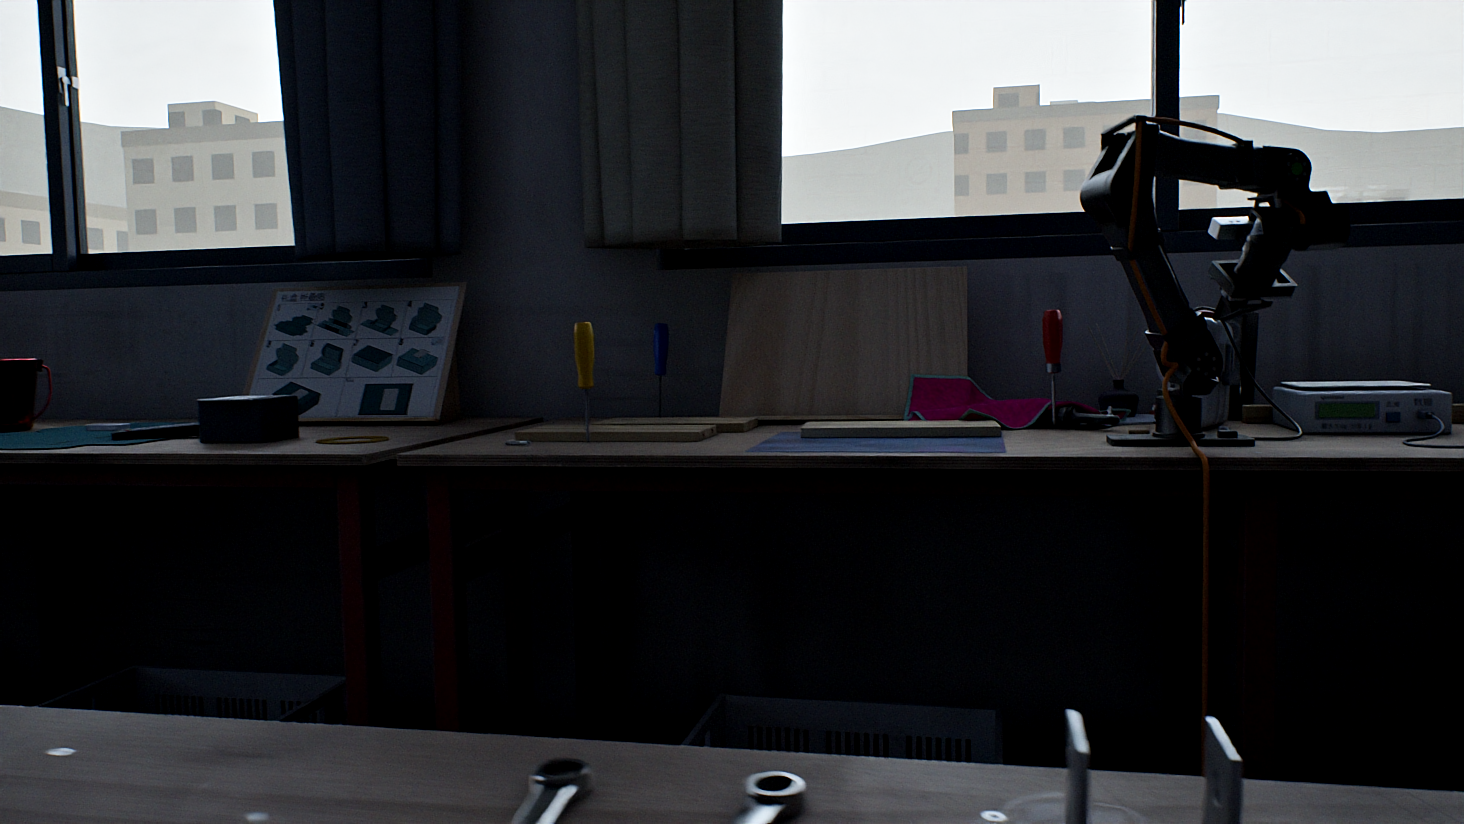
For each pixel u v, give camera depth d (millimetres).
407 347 2274
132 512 2607
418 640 2476
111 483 1805
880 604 2254
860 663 2271
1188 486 1461
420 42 2225
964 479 1521
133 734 492
